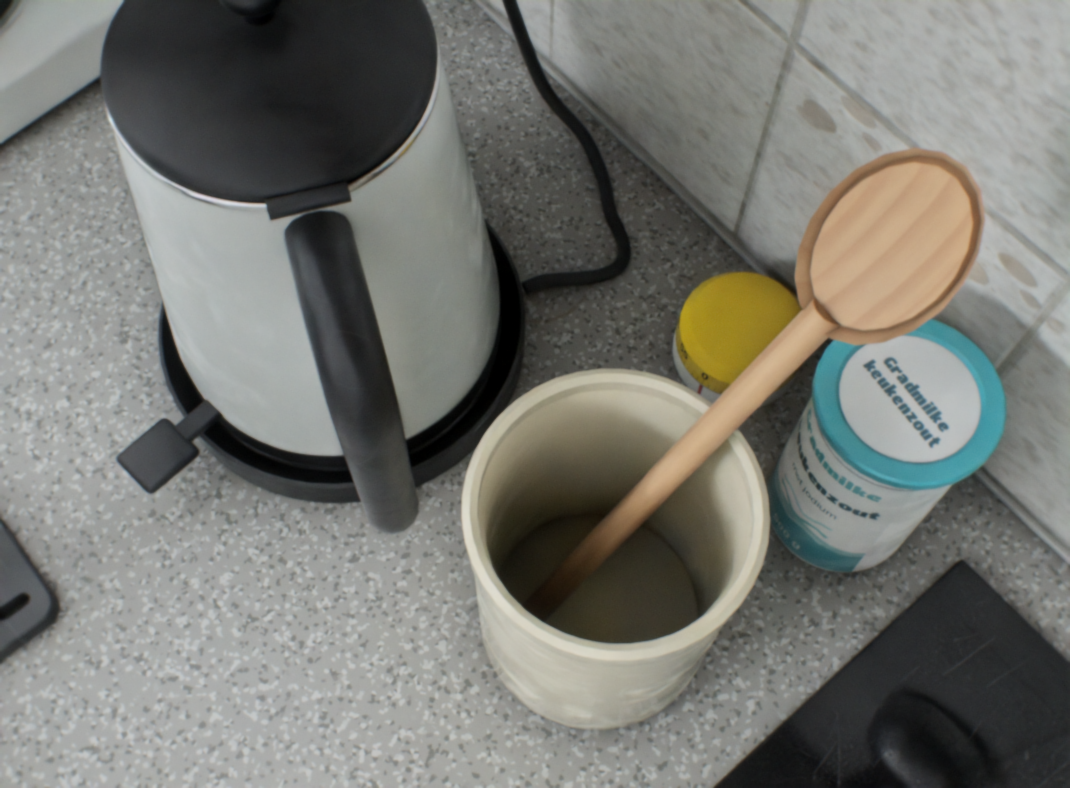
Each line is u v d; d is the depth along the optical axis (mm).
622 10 619
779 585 592
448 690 571
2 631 570
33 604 575
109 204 675
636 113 670
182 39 440
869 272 398
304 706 567
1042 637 579
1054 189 460
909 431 487
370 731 563
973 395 494
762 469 616
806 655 579
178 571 592
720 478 481
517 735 563
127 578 591
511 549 584
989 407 490
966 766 555
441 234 492
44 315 647
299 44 439
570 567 517
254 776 555
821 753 556
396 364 530
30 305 649
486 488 463
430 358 543
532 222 673
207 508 605
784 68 543
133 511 604
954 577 589
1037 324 514
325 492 592
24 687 570
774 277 656
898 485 480
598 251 666
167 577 591
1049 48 423
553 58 707
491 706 568
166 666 574
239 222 436
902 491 494
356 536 600
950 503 610
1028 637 578
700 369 606
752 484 452
